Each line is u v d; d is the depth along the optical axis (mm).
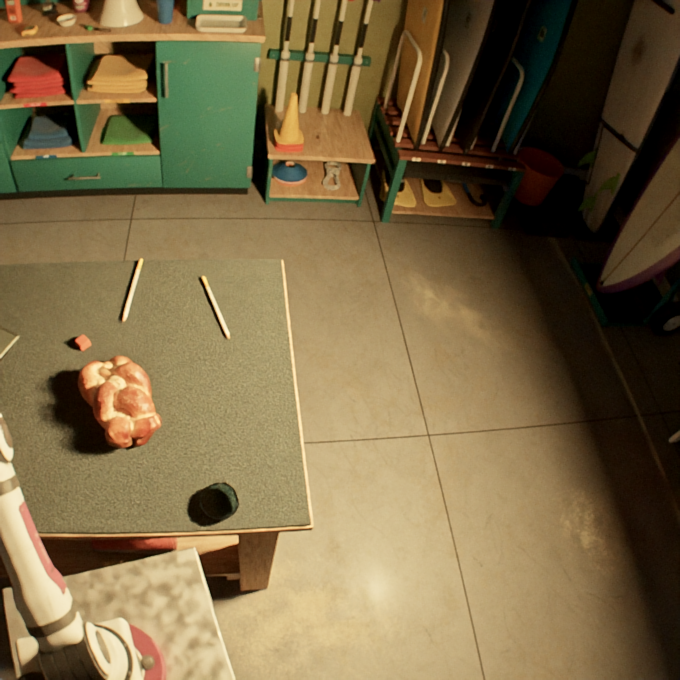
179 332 1208
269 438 1093
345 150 2581
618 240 2591
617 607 1763
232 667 1476
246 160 2499
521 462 2079
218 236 2534
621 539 1935
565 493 2024
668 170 2257
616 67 2579
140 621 877
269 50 2487
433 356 2321
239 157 2478
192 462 1032
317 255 2564
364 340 2309
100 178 2378
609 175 2779
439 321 2446
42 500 924
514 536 1886
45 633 536
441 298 2534
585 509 1994
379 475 1952
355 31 2474
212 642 880
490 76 2229
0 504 541
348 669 1530
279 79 2563
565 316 2618
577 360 2455
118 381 1046
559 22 2079
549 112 3001
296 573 1691
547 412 2246
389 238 2724
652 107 2315
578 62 2724
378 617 1645
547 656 1629
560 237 2993
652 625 1731
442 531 1859
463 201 2917
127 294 1246
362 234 2707
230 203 2688
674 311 2486
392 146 2586
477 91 2359
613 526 1965
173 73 2066
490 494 1975
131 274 1284
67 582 888
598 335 2582
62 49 2238
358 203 2810
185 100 2182
